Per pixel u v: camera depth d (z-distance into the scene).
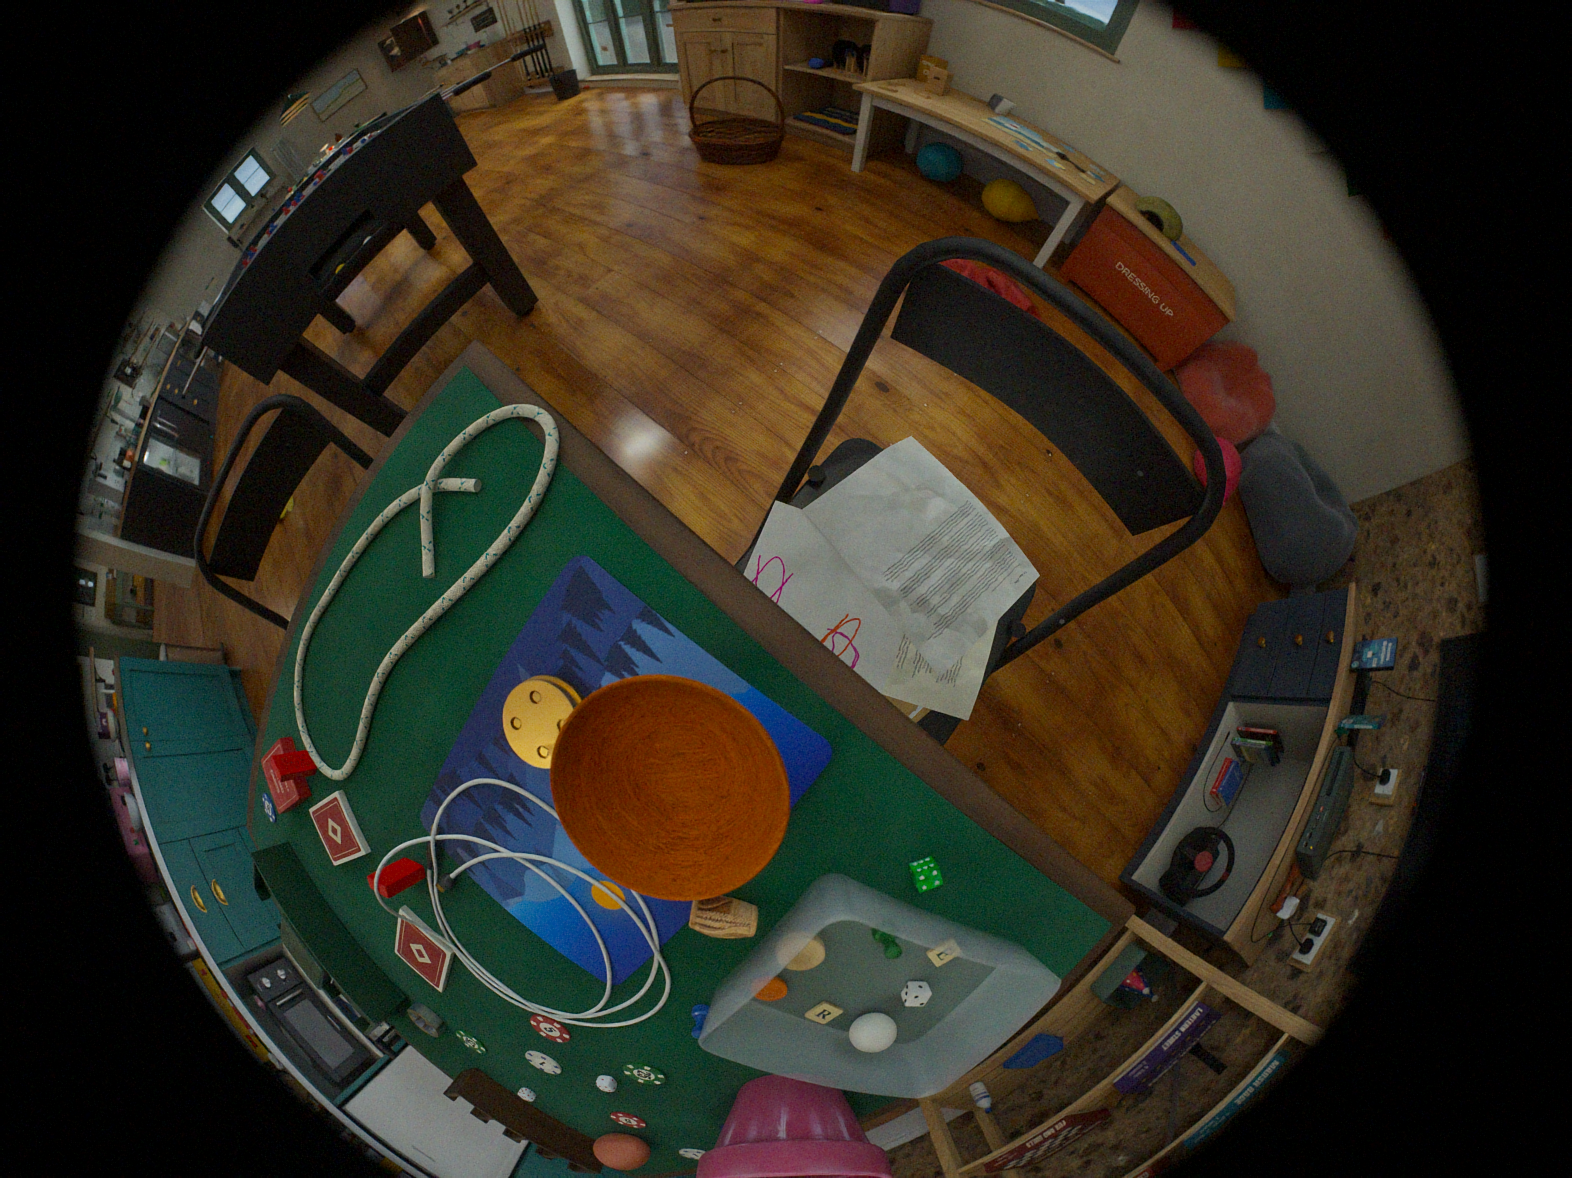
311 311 0.423
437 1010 0.187
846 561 0.538
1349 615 0.455
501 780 0.230
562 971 0.210
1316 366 0.579
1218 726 0.901
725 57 0.870
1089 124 0.636
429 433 0.264
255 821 0.200
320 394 0.618
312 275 0.362
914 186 1.232
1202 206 0.576
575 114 1.412
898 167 1.256
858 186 1.218
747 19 0.608
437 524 0.254
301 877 0.186
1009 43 0.457
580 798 0.196
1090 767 0.940
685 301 1.110
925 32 0.567
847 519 0.545
